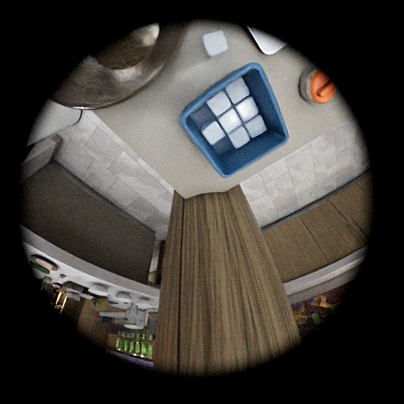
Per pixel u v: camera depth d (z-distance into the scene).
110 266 1.188
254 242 0.293
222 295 0.202
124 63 0.194
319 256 1.265
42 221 0.864
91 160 1.222
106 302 1.137
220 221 0.320
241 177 0.368
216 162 0.240
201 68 0.212
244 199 0.440
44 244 0.650
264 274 0.237
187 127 0.192
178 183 0.374
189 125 0.204
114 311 2.735
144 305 1.165
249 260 0.251
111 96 0.169
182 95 0.241
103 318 2.908
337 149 1.201
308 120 0.268
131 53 0.184
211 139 0.293
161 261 1.868
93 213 1.302
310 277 1.198
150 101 0.245
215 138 0.291
